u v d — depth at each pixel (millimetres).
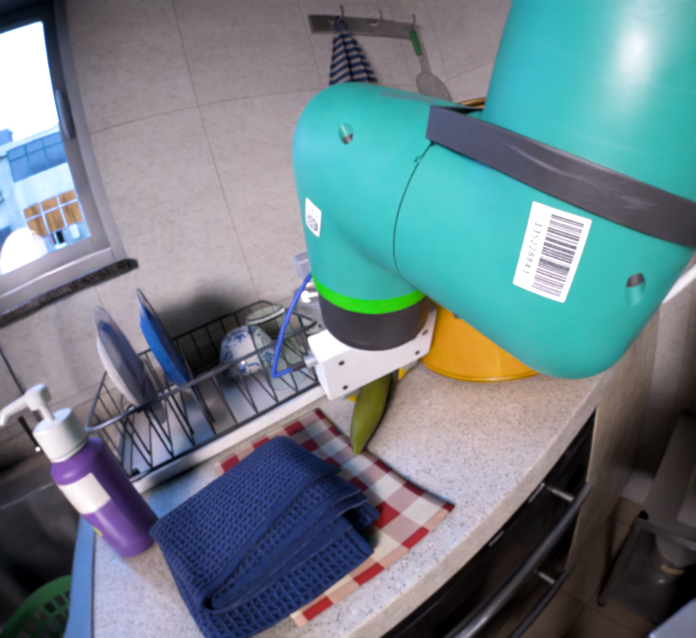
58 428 219
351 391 380
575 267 98
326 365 316
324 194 181
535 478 273
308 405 457
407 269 163
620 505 844
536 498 346
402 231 149
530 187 98
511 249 112
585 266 96
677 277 96
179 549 214
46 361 495
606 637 514
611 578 551
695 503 382
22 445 461
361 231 173
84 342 534
